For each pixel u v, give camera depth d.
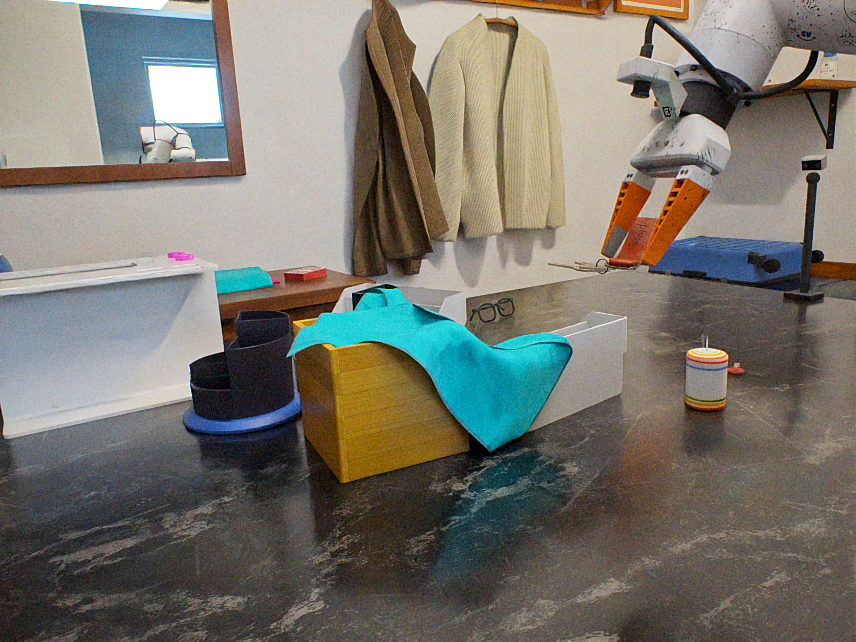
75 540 0.608
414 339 0.690
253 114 1.763
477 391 0.733
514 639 0.452
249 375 0.843
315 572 0.539
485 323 1.368
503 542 0.569
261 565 0.553
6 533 0.626
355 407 0.682
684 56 0.587
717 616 0.464
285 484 0.697
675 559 0.532
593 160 2.477
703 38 0.574
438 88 2.006
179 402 0.974
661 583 0.503
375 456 0.703
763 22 0.556
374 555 0.559
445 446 0.740
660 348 1.123
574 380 0.844
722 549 0.542
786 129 2.410
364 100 1.853
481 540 0.573
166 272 0.918
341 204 1.945
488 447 0.736
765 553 0.534
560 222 2.337
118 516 0.648
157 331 1.005
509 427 0.749
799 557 0.526
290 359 0.903
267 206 1.825
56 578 0.550
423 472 0.708
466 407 0.731
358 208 1.907
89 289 0.946
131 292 0.976
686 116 0.581
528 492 0.653
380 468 0.708
